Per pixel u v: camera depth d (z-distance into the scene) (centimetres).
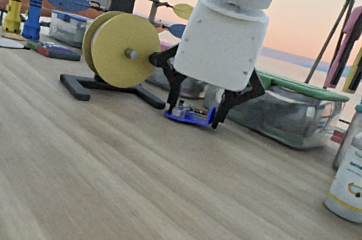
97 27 47.7
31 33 87.7
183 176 27.8
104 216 19.4
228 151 37.6
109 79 46.5
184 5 403.9
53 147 26.8
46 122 31.9
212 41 37.8
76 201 20.2
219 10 34.9
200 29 37.7
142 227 19.3
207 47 38.4
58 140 28.4
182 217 21.5
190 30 38.4
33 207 18.6
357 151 26.9
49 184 21.3
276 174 34.2
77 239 16.9
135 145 31.9
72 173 23.5
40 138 27.9
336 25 301.0
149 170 27.2
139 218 20.2
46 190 20.5
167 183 25.8
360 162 26.6
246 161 35.8
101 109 41.0
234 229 21.7
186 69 41.1
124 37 45.3
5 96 36.3
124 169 26.2
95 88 51.4
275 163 37.7
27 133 28.2
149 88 63.0
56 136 29.2
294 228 23.9
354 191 26.9
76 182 22.4
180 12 404.8
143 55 47.7
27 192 19.8
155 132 37.5
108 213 19.8
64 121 33.4
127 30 45.1
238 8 36.6
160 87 67.2
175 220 21.0
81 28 98.3
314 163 41.8
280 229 23.3
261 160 37.4
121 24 44.4
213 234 20.5
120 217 19.8
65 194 20.6
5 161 22.7
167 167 28.8
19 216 17.5
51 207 19.0
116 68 46.4
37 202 19.1
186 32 38.8
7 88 39.5
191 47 39.3
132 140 33.1
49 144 27.2
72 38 99.3
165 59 43.1
